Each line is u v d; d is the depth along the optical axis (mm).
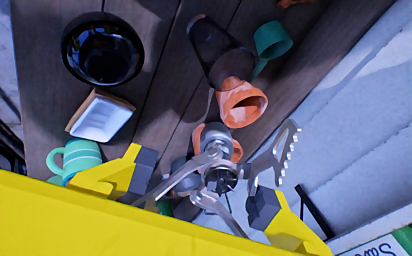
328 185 570
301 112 646
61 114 492
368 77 502
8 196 56
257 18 496
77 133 487
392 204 469
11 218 52
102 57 332
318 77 568
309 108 626
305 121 638
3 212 53
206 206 122
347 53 545
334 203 561
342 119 549
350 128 536
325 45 554
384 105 482
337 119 558
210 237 69
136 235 60
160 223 66
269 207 110
